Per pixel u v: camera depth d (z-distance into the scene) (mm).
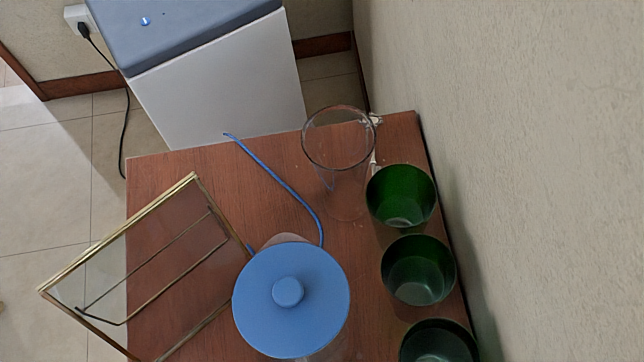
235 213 929
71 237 1872
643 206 325
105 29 1112
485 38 555
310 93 2036
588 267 411
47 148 2014
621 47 320
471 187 708
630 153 329
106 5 1136
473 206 715
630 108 321
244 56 1209
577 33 368
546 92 431
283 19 1180
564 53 391
